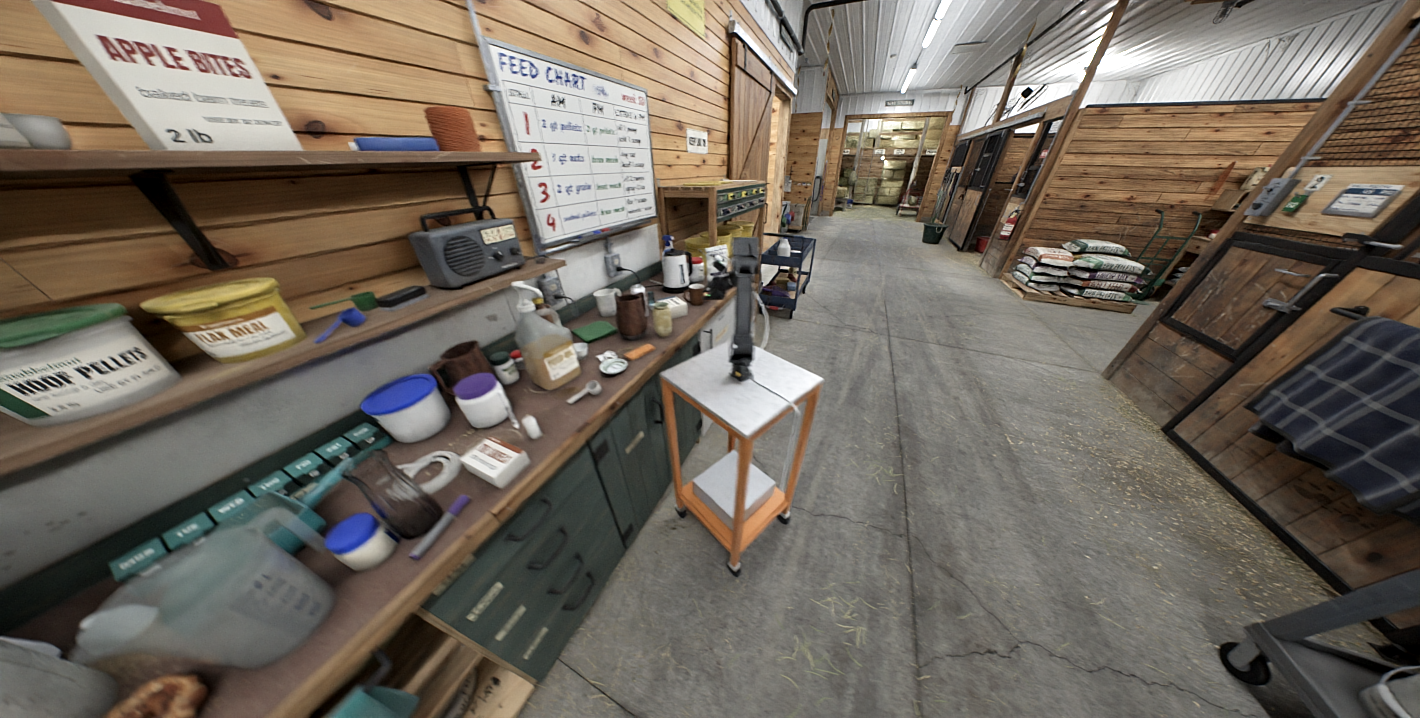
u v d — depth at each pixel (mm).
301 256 688
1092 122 3558
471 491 700
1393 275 1135
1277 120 2964
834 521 1527
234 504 601
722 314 1807
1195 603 1141
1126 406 2170
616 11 1323
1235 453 1515
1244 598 1140
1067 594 1200
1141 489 1589
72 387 394
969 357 2805
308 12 607
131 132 474
